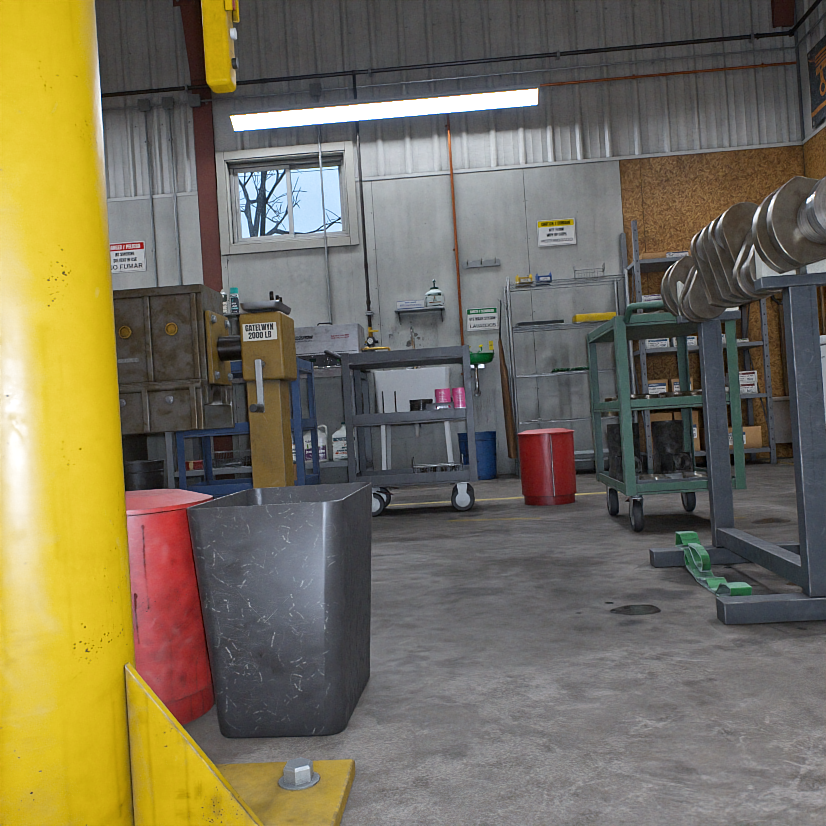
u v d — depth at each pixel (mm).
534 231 6457
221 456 6605
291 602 1289
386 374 5921
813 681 1406
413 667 1630
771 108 6366
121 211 6664
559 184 6447
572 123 6460
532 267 6457
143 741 859
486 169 6479
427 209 6510
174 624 1379
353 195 6535
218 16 1608
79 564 811
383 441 5954
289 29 6587
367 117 6381
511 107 6491
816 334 1790
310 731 1300
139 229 6654
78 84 847
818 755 1118
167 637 1369
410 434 6512
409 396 5920
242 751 1261
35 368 790
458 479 4180
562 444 4239
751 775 1072
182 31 6658
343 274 6550
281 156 6580
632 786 1063
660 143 6417
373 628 1956
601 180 6426
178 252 6615
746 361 6312
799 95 6364
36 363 791
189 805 855
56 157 816
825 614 1777
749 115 6376
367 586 1545
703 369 2471
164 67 6666
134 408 2791
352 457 4210
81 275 834
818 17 5930
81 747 802
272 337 2843
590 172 6432
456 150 6515
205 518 1293
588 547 2890
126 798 849
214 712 1444
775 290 1839
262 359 2846
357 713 1393
